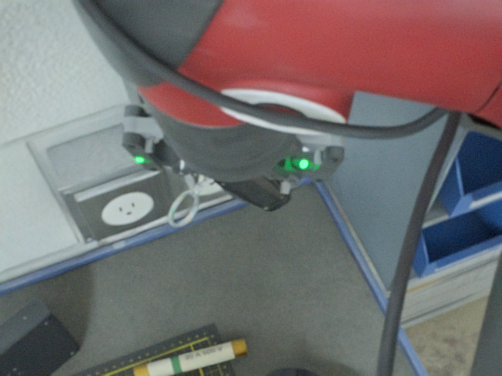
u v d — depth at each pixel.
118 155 0.601
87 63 0.538
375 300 0.775
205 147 0.302
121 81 0.570
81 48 0.522
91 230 0.649
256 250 0.800
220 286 0.783
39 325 0.684
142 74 0.211
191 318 0.769
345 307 0.772
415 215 0.192
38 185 0.650
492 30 0.167
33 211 0.684
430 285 1.522
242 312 0.771
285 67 0.193
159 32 0.181
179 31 0.179
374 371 0.743
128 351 0.755
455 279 1.561
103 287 0.784
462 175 0.631
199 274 0.789
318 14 0.171
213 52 0.191
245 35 0.181
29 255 0.754
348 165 0.734
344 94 0.216
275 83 0.209
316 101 0.212
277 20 0.174
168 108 0.260
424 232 0.778
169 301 0.777
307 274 0.788
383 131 0.215
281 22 0.175
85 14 0.195
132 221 0.662
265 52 0.186
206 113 0.251
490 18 0.165
